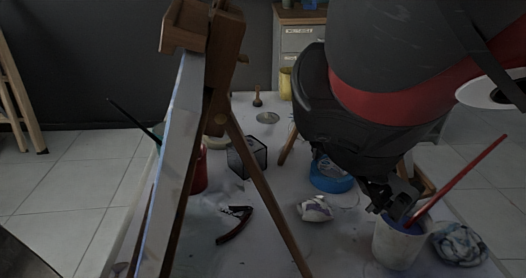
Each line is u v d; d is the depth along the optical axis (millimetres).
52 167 1994
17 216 1670
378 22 125
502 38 119
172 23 238
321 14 1690
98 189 1826
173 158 195
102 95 2219
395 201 295
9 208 1717
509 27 115
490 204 1774
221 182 790
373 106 176
